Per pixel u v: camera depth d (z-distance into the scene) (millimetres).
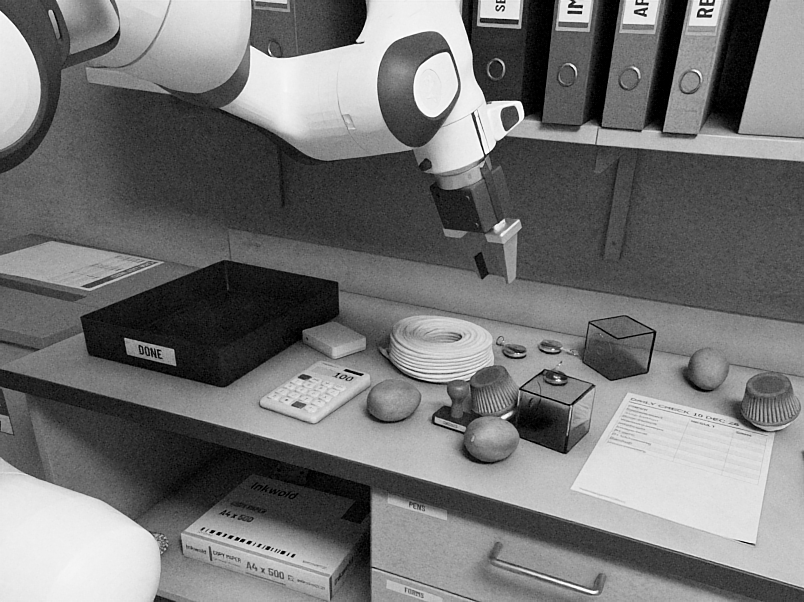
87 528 482
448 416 1012
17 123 354
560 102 901
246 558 1293
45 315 1345
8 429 1417
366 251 1445
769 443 1019
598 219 1250
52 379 1099
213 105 588
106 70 1149
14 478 525
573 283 1314
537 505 867
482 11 897
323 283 1363
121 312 1218
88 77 1165
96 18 426
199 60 481
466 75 725
